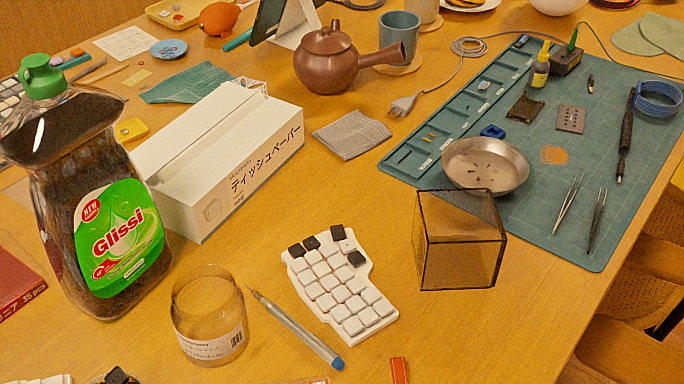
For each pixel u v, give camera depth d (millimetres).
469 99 885
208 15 992
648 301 980
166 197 652
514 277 642
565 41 1016
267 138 721
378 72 944
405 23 952
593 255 661
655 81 886
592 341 703
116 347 580
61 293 628
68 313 609
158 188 655
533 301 619
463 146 772
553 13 1048
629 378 668
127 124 838
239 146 709
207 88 911
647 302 980
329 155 794
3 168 770
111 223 548
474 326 597
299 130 782
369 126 822
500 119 848
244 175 704
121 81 927
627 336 708
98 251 547
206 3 1115
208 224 674
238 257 664
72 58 964
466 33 1038
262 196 736
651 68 952
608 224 696
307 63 855
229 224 701
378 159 788
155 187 686
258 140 718
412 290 630
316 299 601
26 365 566
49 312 610
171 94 900
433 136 816
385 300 601
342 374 558
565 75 933
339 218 708
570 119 848
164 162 688
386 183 753
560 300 620
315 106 877
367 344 582
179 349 578
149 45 1007
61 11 1981
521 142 809
